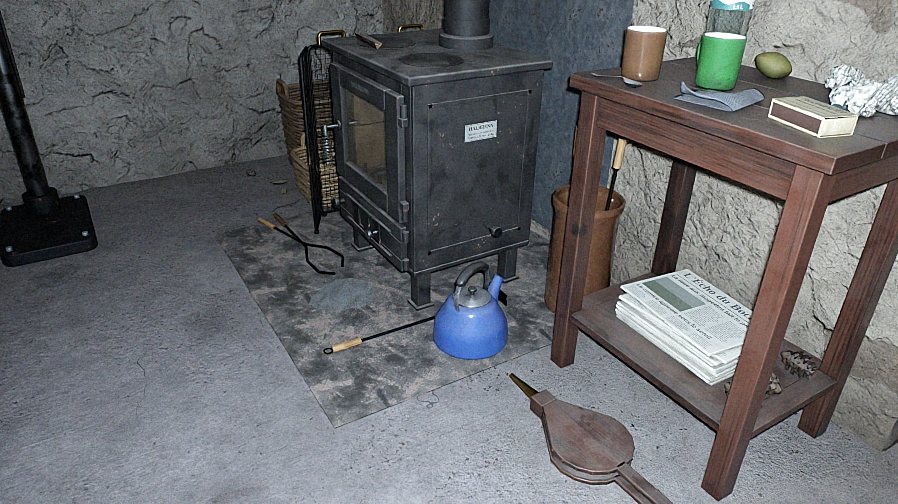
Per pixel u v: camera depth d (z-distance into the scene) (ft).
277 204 8.143
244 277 6.526
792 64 4.480
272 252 7.003
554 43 6.411
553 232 5.800
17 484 4.170
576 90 6.300
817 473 4.398
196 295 6.231
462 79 5.081
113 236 7.283
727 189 5.160
